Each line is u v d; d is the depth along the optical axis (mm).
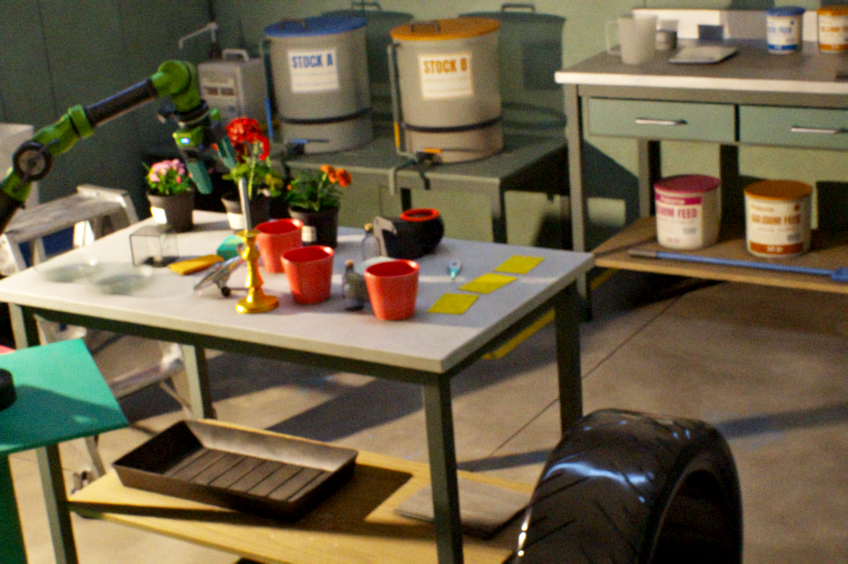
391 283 2836
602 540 2485
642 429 2660
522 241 5827
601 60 4915
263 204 3453
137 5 5921
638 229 5289
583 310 5052
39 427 2724
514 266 3129
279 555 3169
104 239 3581
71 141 2751
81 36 5679
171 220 3556
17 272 3906
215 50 6033
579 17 5388
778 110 4456
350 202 6228
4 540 2905
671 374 4581
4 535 2903
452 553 2843
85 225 4328
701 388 4462
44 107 5556
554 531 2531
